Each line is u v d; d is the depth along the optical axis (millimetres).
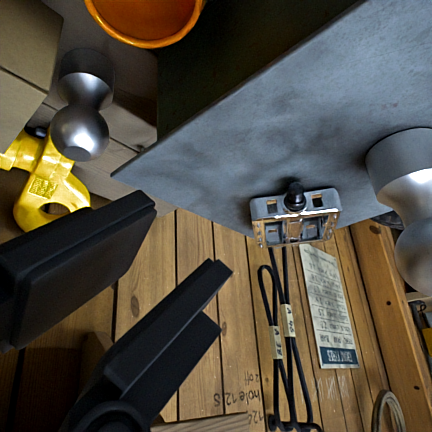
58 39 338
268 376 913
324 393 1096
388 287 1641
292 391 814
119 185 643
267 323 991
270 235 447
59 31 343
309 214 335
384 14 185
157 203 712
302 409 979
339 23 189
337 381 1190
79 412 59
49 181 499
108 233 79
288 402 877
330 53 205
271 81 221
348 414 1168
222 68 288
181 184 324
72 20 358
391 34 196
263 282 963
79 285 84
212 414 730
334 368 1208
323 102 241
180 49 343
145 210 90
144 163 291
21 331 75
